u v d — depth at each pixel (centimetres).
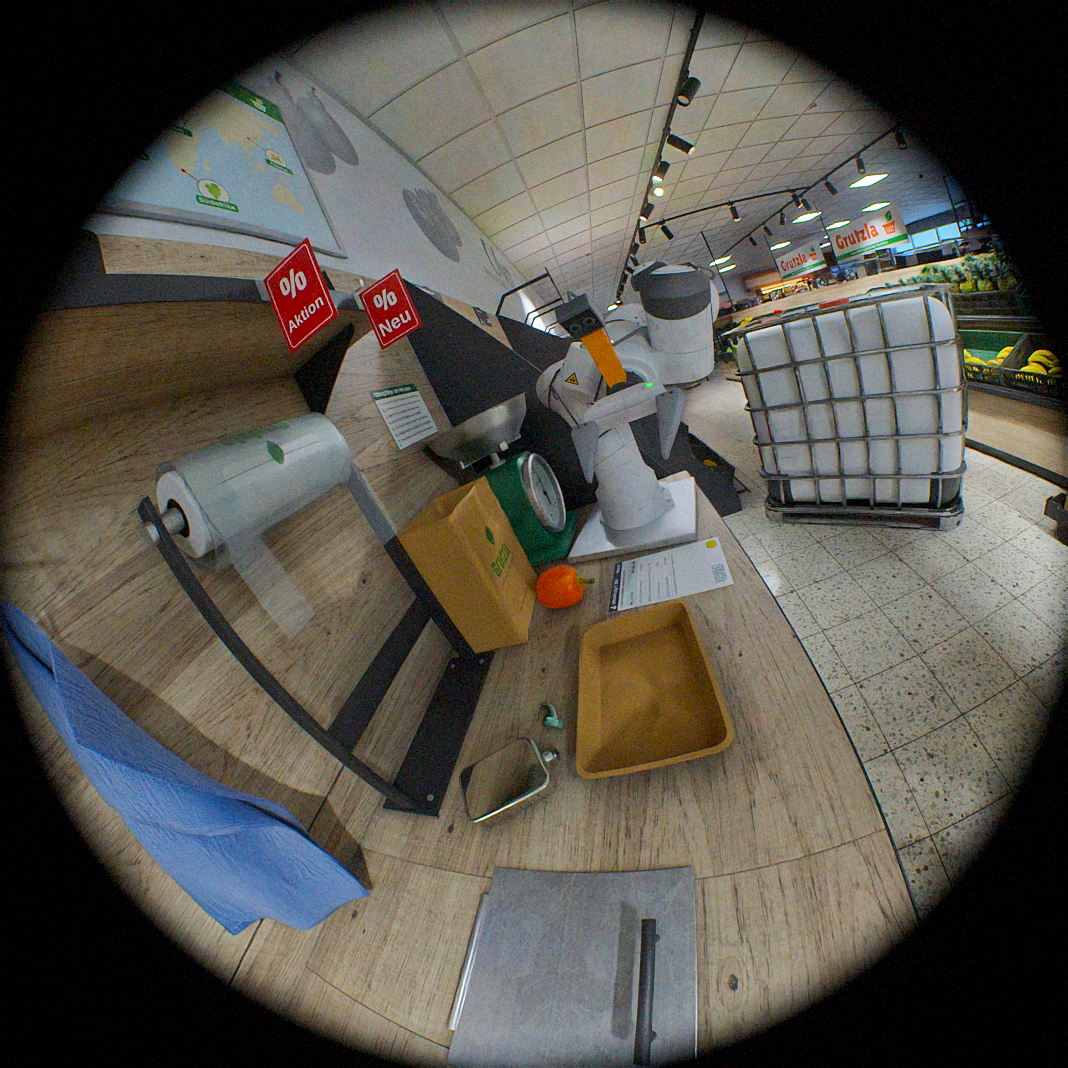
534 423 101.1
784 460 170.1
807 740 24.8
